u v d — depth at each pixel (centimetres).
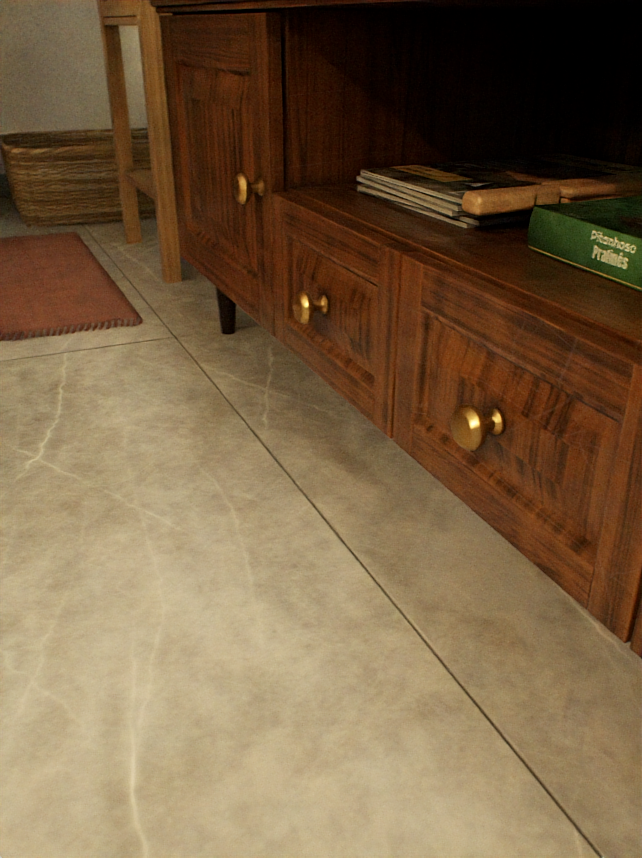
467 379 60.3
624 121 99.1
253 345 133.8
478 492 61.7
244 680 64.8
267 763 57.6
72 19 235.6
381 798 55.0
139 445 101.4
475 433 55.3
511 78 97.0
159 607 73.0
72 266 176.2
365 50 88.1
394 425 72.7
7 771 57.1
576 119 103.4
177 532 83.8
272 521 85.7
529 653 67.8
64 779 56.4
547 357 51.1
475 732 60.2
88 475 94.5
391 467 96.5
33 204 208.7
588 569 51.3
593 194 69.6
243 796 55.2
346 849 51.7
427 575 77.3
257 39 85.6
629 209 62.4
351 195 86.9
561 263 61.6
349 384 80.3
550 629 70.5
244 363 126.6
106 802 54.8
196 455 99.1
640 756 58.4
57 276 169.0
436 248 65.9
